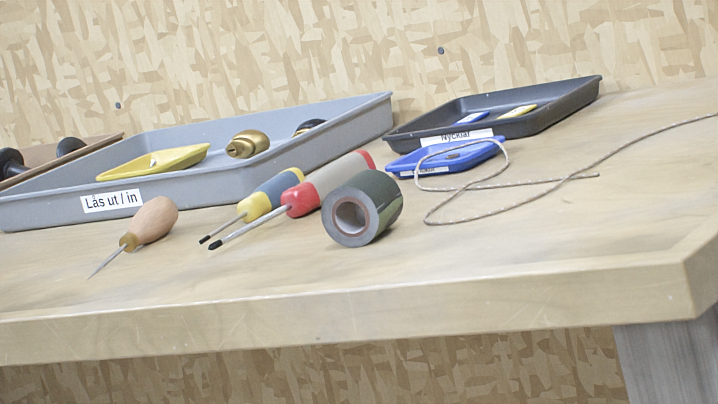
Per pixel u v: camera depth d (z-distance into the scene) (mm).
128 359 2273
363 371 2068
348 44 1944
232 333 1358
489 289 1216
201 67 2066
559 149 1571
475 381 1984
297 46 1982
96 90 2166
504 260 1243
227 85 2053
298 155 1769
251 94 2037
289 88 2005
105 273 1570
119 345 1428
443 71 1887
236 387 2185
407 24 1894
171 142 2092
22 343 1489
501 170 1538
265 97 2028
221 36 2036
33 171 2007
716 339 1175
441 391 2014
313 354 2102
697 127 1506
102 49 2141
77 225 1852
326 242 1453
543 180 1451
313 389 2118
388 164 1638
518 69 1837
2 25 2219
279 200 1636
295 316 1318
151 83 2115
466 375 1989
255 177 1714
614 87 1783
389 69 1924
